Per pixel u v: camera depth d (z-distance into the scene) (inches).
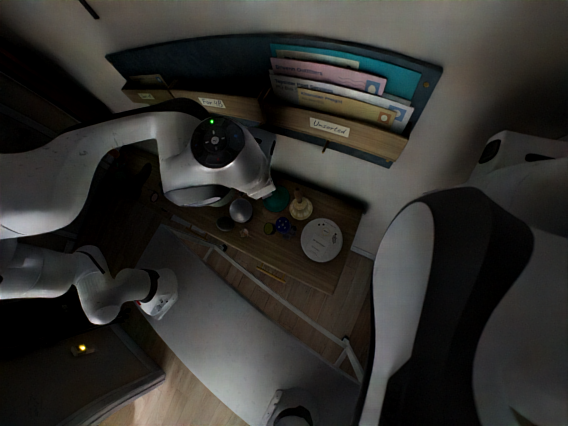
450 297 2.32
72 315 46.28
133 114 10.15
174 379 53.91
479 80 6.55
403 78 8.26
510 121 7.19
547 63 5.67
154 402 52.82
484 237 2.26
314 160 21.79
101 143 9.66
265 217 27.66
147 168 52.41
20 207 6.56
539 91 6.18
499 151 5.33
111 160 87.93
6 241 8.78
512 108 6.79
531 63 5.73
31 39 20.69
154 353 57.66
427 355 2.18
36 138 55.20
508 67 5.93
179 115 10.97
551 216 3.24
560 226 3.16
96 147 9.45
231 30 10.64
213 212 29.76
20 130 51.34
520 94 6.37
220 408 48.78
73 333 43.23
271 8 8.38
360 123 11.34
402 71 7.95
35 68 22.63
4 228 6.68
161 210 48.63
